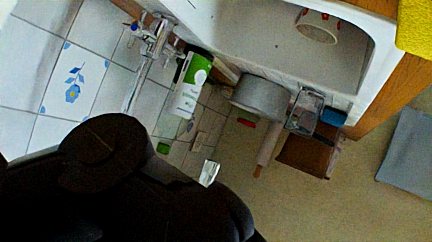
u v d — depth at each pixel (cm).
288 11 66.7
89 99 66.4
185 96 73.2
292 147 107.0
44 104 54.8
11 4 22.0
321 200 135.8
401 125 121.9
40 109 54.3
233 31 70.2
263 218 142.7
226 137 152.7
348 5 26.7
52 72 54.1
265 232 141.6
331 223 133.0
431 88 125.0
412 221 121.2
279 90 83.4
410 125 120.8
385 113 61.0
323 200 135.5
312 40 58.8
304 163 104.5
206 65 75.3
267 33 68.0
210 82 102.2
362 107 63.9
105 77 68.6
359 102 61.6
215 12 64.9
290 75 66.2
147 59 56.1
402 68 34.9
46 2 46.3
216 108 135.5
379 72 39.6
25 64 47.4
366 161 131.6
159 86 90.5
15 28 42.6
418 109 126.3
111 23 63.6
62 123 61.2
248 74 85.6
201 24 62.4
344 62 62.2
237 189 148.1
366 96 54.4
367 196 129.6
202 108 122.7
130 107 56.3
